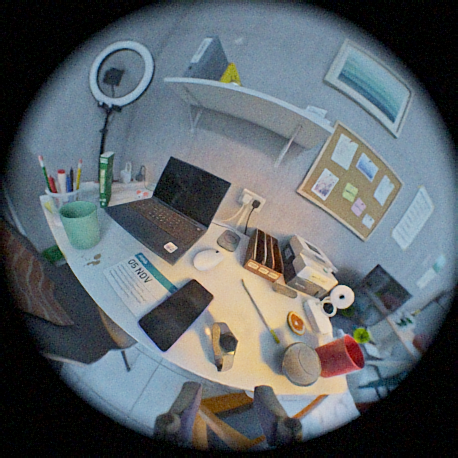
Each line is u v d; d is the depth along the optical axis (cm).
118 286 15.5
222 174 56.8
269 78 34.8
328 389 9.2
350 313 45.7
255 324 21.7
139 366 30.1
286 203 53.9
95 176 55.5
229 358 11.4
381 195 37.1
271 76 34.2
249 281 33.6
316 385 10.3
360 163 36.7
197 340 14.9
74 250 14.3
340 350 12.6
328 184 44.6
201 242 39.9
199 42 30.4
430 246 30.3
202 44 20.2
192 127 50.4
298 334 21.5
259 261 38.5
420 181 26.2
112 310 12.0
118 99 29.4
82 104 25.2
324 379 11.4
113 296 13.8
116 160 65.2
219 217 65.0
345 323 50.5
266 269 35.9
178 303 18.5
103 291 13.3
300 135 35.6
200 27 25.0
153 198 46.0
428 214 27.5
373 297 38.6
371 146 33.0
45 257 29.6
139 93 31.7
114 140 55.3
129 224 27.7
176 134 54.5
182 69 39.2
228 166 54.7
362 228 45.5
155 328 13.0
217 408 20.7
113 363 24.5
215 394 30.9
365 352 30.3
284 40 23.5
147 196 48.1
